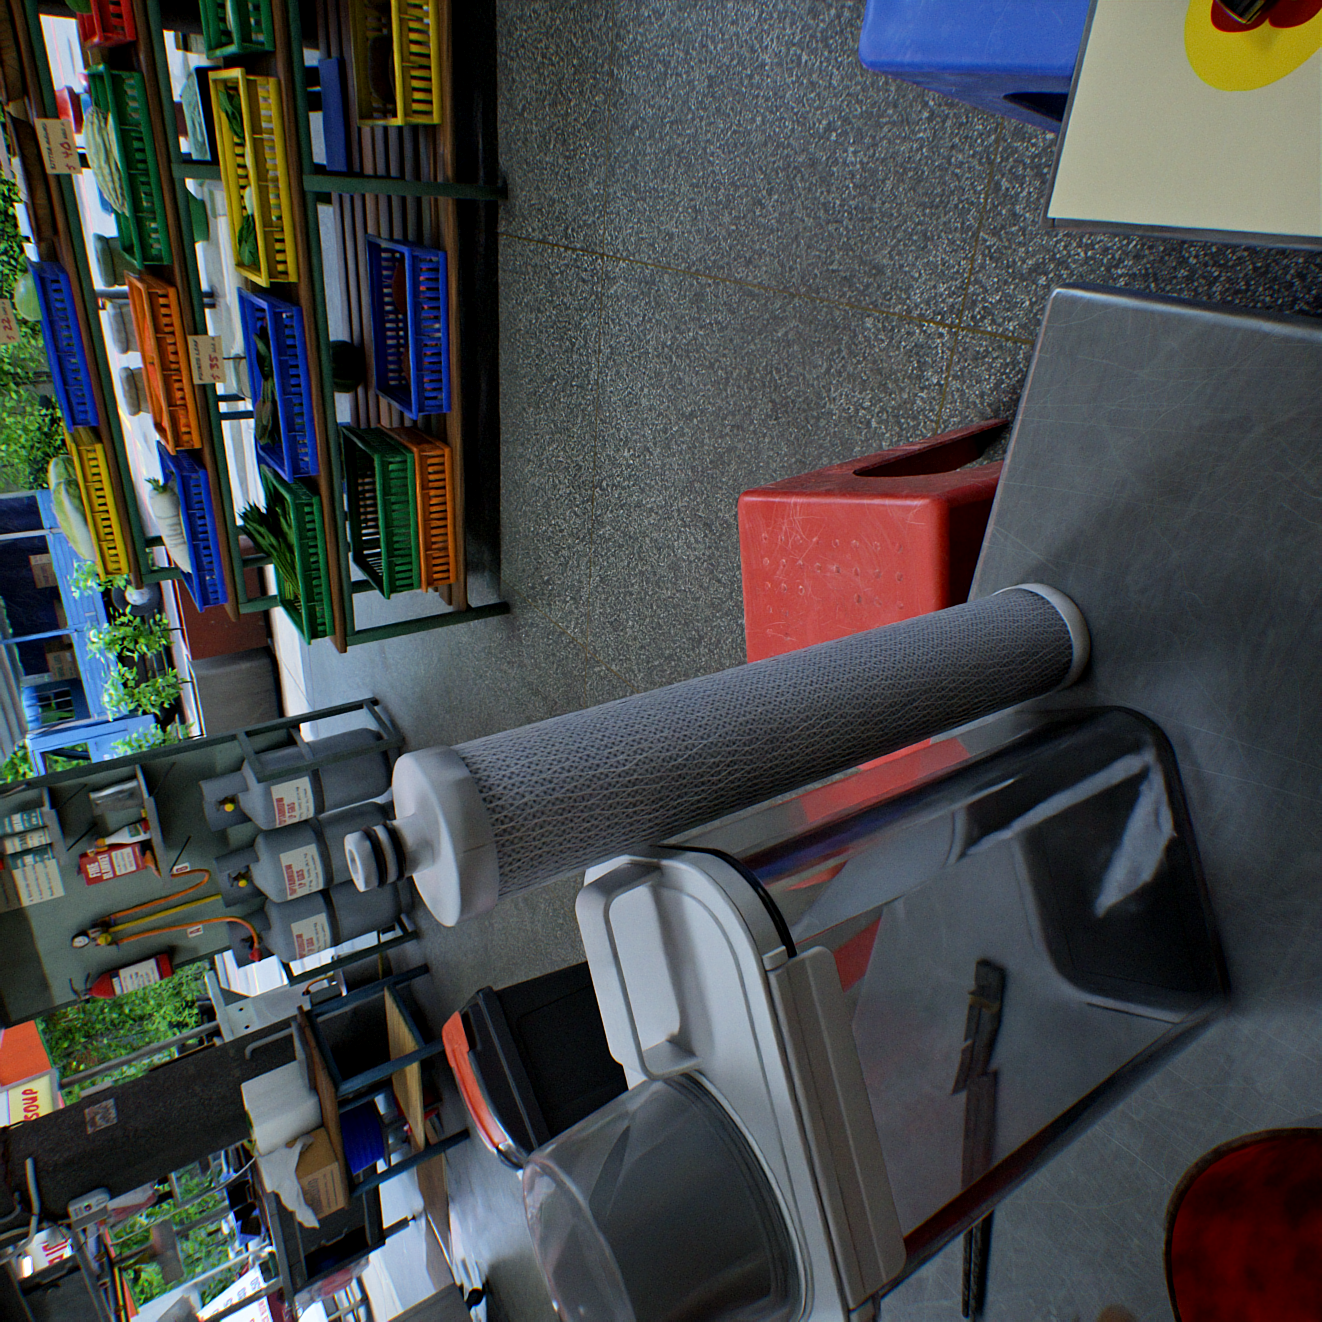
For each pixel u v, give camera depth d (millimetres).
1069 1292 468
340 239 2810
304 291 2015
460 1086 2275
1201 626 344
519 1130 2086
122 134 1993
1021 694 374
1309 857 329
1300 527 310
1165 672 359
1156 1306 425
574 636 2361
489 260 2323
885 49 705
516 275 2221
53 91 2135
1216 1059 375
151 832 3531
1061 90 668
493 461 2553
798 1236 250
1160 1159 407
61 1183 3849
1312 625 313
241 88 1804
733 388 1637
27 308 2376
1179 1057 388
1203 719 351
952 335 1237
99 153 2043
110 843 3724
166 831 3836
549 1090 2164
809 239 1415
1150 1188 414
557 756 261
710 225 1598
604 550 2140
